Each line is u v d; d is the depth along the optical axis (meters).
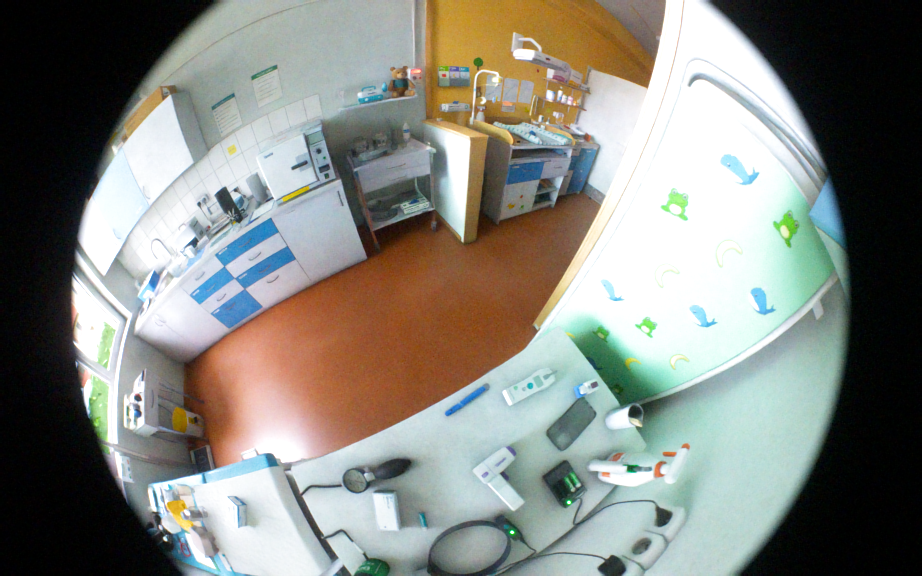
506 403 0.507
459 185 1.656
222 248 0.886
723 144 0.128
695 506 0.115
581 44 1.178
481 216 2.349
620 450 0.417
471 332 1.578
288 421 1.100
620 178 0.603
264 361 1.312
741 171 0.121
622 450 0.416
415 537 0.305
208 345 1.245
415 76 1.166
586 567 0.166
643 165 0.311
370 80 1.055
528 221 2.355
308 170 1.001
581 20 0.821
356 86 1.043
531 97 1.788
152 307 0.529
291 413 1.136
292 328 1.500
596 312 0.666
